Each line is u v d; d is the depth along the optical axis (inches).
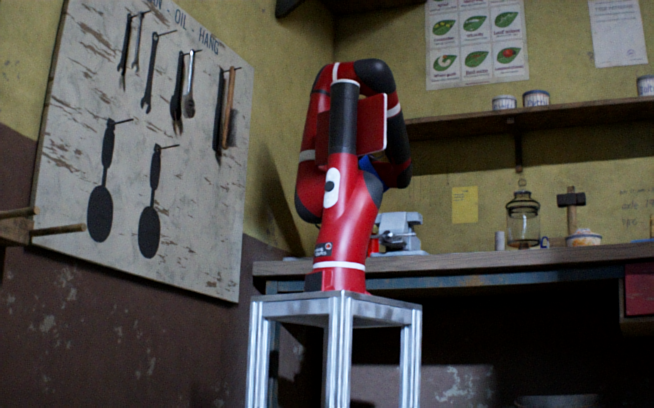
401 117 93.58
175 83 81.78
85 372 65.48
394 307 74.62
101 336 68.21
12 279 58.35
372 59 90.08
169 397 77.16
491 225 109.00
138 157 74.71
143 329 74.37
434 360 106.87
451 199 112.57
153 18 78.49
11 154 59.43
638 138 103.30
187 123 83.51
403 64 121.95
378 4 124.68
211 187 87.23
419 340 76.96
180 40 83.18
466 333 106.11
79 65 67.01
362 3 124.62
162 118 79.08
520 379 101.11
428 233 112.58
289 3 107.35
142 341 74.00
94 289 68.03
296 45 114.10
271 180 103.27
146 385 73.75
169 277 78.02
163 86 79.60
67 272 64.80
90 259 66.66
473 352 104.92
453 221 111.46
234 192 92.05
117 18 72.66
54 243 62.40
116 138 71.61
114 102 71.64
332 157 80.45
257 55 102.10
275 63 107.03
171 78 81.11
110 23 71.58
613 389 95.37
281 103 107.89
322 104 90.34
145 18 77.13
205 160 86.46
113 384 68.97
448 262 84.20
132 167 73.68
